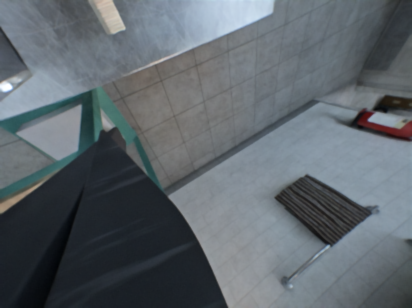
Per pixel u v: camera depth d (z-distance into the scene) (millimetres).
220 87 1414
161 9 229
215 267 1165
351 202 1181
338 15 1651
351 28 1851
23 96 211
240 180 1628
